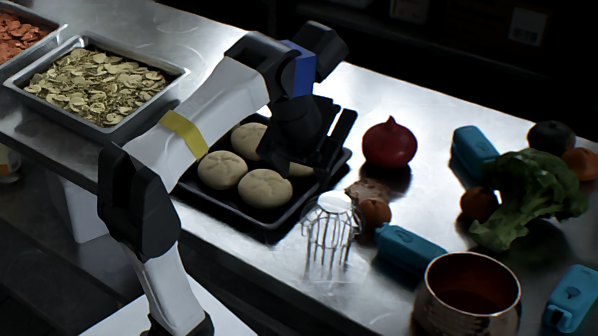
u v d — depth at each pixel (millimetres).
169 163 954
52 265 2372
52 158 1672
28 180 2190
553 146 1397
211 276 1773
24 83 1831
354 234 1307
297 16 3254
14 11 2077
